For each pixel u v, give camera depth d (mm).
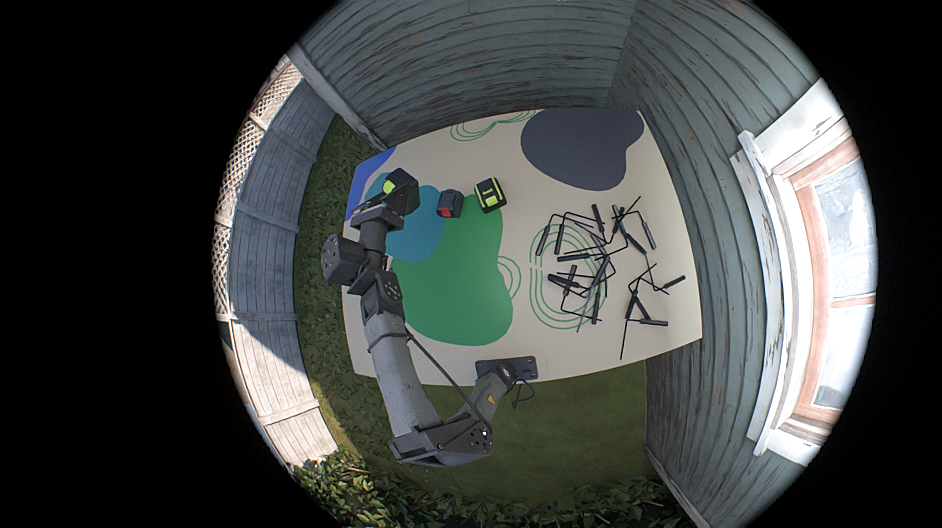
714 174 520
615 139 690
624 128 700
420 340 579
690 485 445
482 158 670
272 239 890
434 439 143
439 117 1064
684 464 594
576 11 458
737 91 262
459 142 682
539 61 800
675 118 606
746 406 354
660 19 318
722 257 556
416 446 134
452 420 226
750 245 422
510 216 638
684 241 635
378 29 248
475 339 584
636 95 799
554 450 1162
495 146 677
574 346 585
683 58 380
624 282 613
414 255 618
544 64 823
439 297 600
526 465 1131
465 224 634
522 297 604
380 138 1019
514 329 591
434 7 287
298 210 1381
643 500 735
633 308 602
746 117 287
